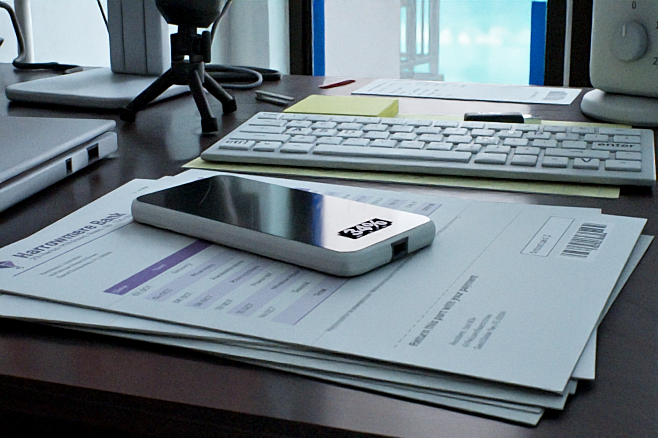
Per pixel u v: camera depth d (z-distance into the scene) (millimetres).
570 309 403
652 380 354
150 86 801
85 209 553
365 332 382
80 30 2153
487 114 765
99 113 849
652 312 414
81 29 2155
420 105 869
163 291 425
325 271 441
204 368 367
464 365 354
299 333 382
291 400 342
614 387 349
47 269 453
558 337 377
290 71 2602
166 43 957
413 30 6354
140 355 378
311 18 2563
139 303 412
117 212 541
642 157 631
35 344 389
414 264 456
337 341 374
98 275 445
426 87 954
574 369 354
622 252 471
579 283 431
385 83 979
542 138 671
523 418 326
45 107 879
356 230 465
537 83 2278
